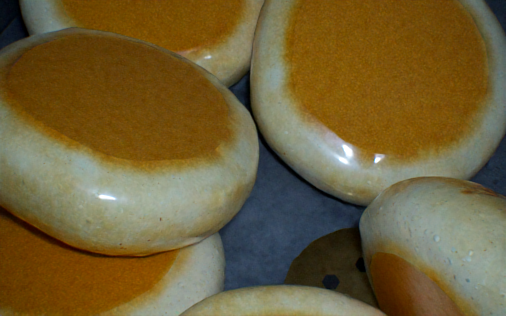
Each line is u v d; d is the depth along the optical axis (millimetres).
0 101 338
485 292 302
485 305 303
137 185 327
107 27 415
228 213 348
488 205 316
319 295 343
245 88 449
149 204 328
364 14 406
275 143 397
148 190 328
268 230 416
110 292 350
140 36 415
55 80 354
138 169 331
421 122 395
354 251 408
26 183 327
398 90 398
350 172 389
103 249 336
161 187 330
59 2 417
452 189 323
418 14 408
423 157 392
